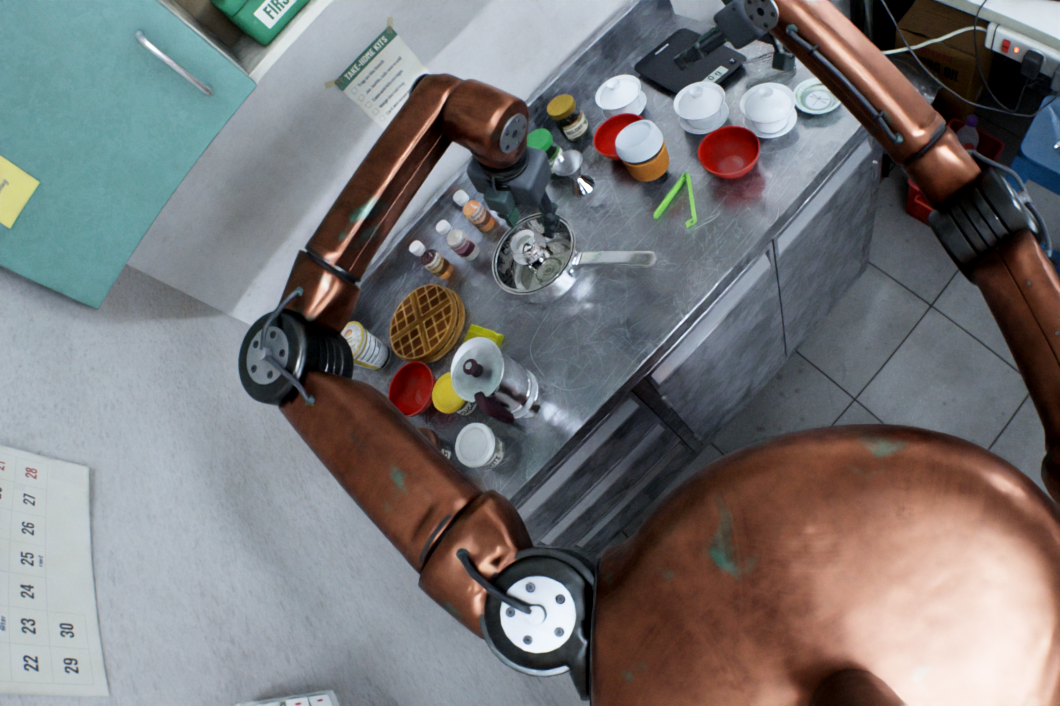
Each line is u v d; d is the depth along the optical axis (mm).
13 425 411
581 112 1067
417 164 563
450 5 885
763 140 910
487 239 1142
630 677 318
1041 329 346
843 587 280
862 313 1504
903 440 306
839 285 1314
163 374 699
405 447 471
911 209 1483
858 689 199
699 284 876
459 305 1085
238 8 538
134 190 562
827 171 855
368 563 764
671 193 954
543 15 1005
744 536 322
